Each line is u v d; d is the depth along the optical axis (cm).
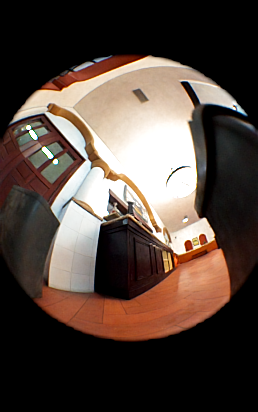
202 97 98.5
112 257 77.3
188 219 676.2
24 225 13.7
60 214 82.5
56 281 27.6
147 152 298.3
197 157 10.7
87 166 166.3
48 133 82.4
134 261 75.1
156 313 14.7
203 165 10.0
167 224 701.6
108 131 237.9
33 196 20.8
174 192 442.7
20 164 39.2
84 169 155.0
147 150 292.7
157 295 42.2
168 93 125.5
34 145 57.9
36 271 11.2
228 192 7.3
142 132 245.3
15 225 10.1
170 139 256.9
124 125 226.7
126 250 75.4
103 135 246.3
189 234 717.2
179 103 147.7
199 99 116.2
